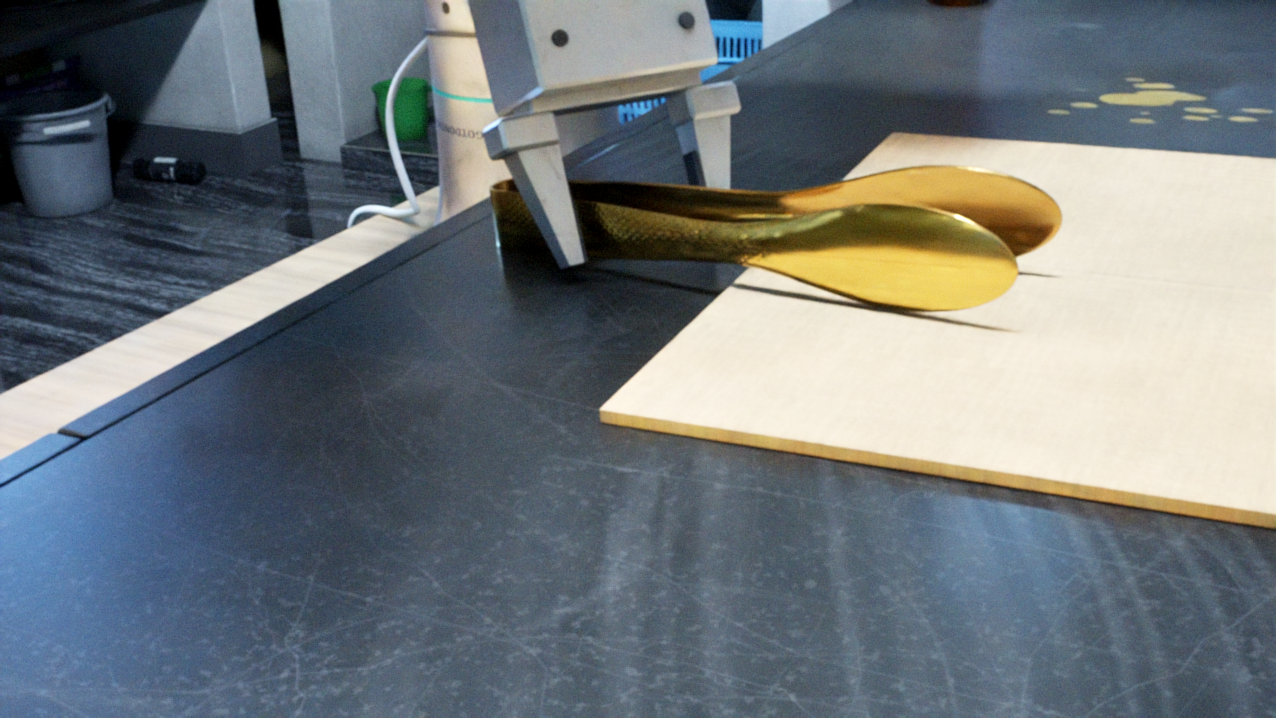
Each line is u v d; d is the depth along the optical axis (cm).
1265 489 39.5
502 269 58.1
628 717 33.1
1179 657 34.0
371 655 35.7
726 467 43.0
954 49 85.8
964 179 53.2
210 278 297.8
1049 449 42.0
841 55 85.9
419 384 49.1
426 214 119.0
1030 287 52.6
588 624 36.4
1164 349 47.5
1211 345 47.6
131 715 34.1
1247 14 89.8
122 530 41.6
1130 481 40.2
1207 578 36.8
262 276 108.5
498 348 51.4
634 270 57.3
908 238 49.7
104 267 306.6
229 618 37.4
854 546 38.9
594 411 46.7
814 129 72.9
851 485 41.7
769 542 39.3
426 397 48.2
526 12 54.0
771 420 44.5
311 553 40.0
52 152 330.3
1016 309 50.9
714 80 82.3
